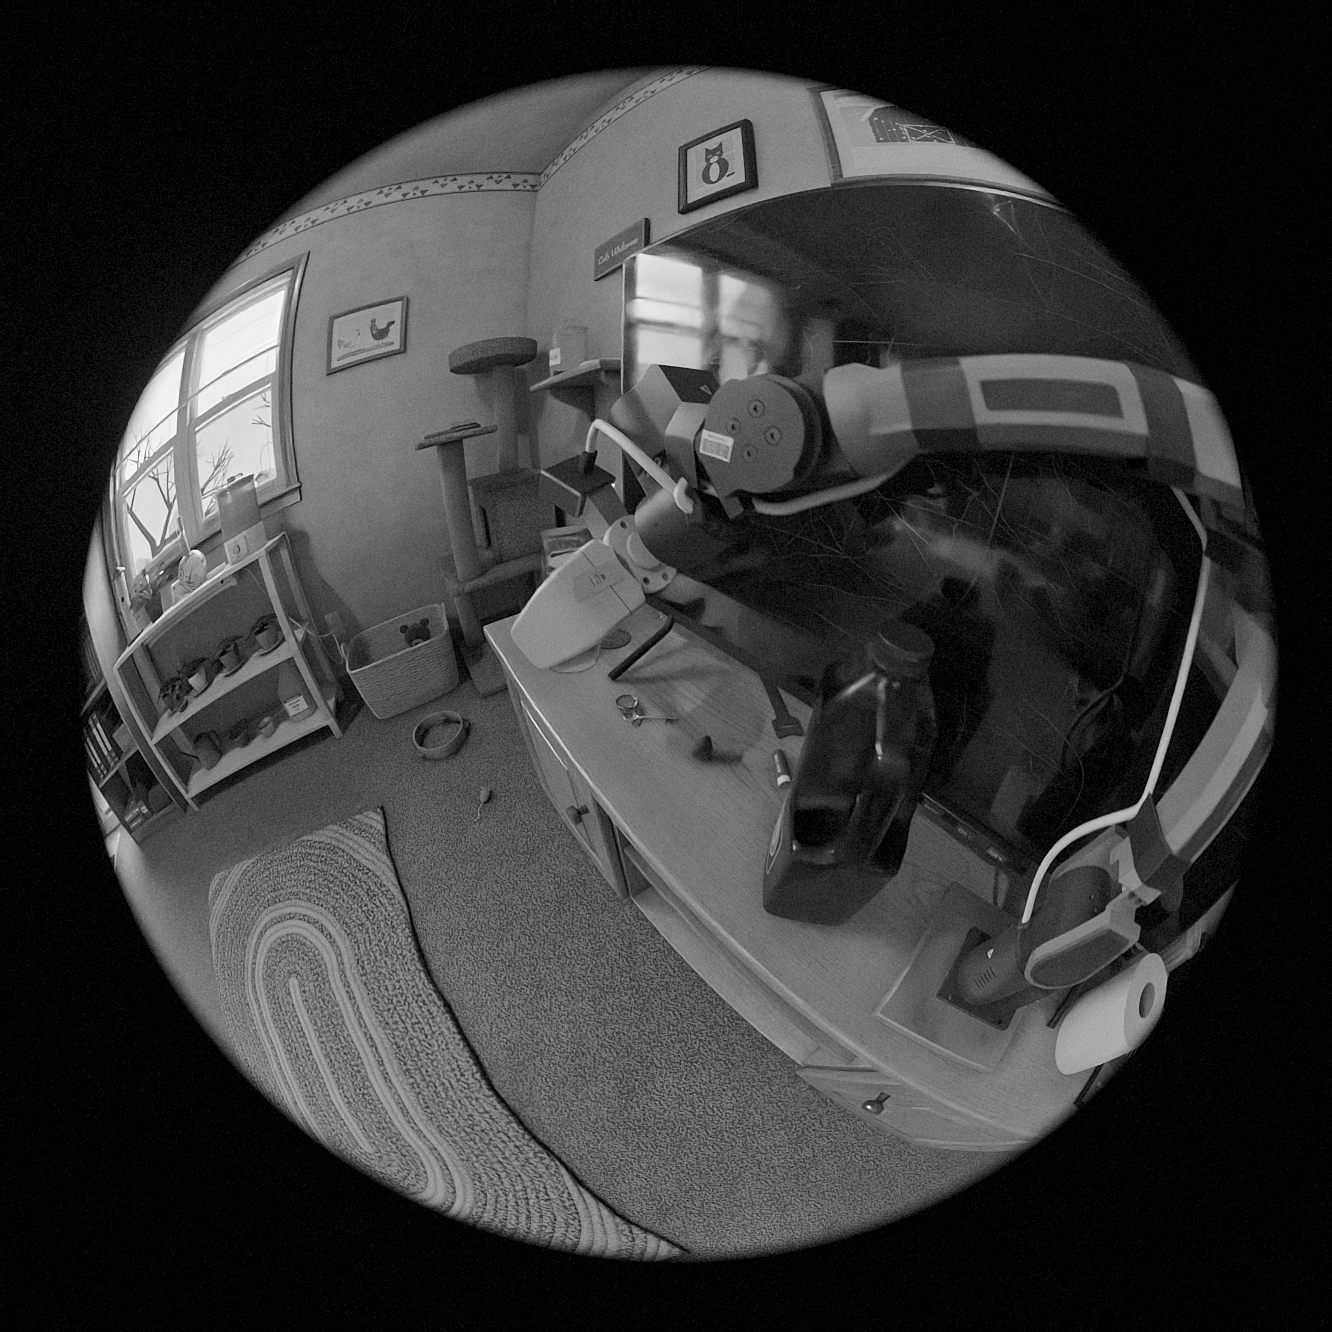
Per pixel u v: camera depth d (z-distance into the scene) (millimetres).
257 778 861
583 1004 572
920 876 301
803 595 376
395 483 1161
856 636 342
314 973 410
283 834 723
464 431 873
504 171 447
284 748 1025
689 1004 585
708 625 515
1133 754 134
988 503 199
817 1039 317
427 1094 277
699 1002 589
